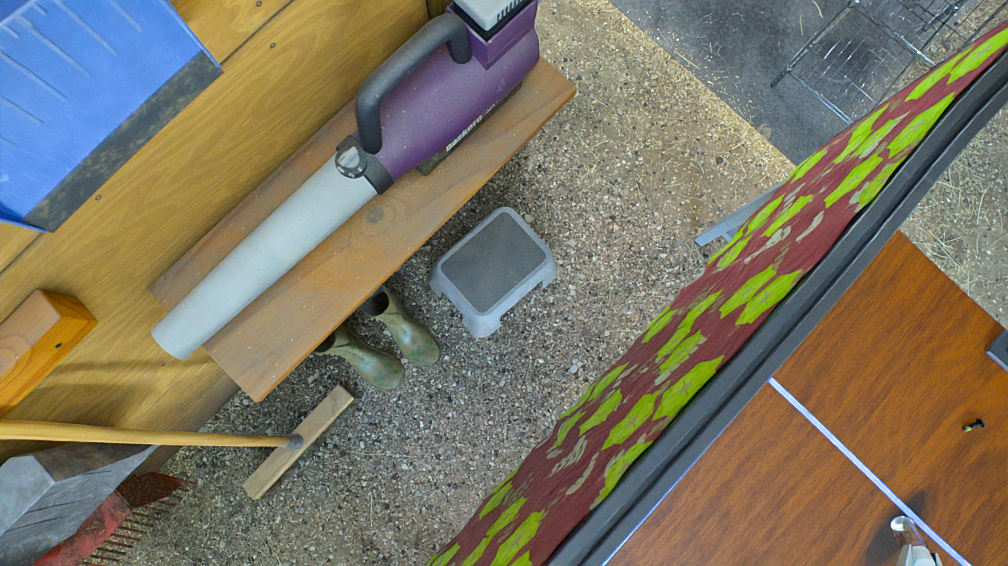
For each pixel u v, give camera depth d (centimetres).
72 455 98.2
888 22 209.2
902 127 77.8
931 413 120.5
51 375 98.5
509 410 190.7
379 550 184.9
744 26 208.5
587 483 71.0
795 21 208.9
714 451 119.4
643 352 105.8
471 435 189.5
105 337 103.7
